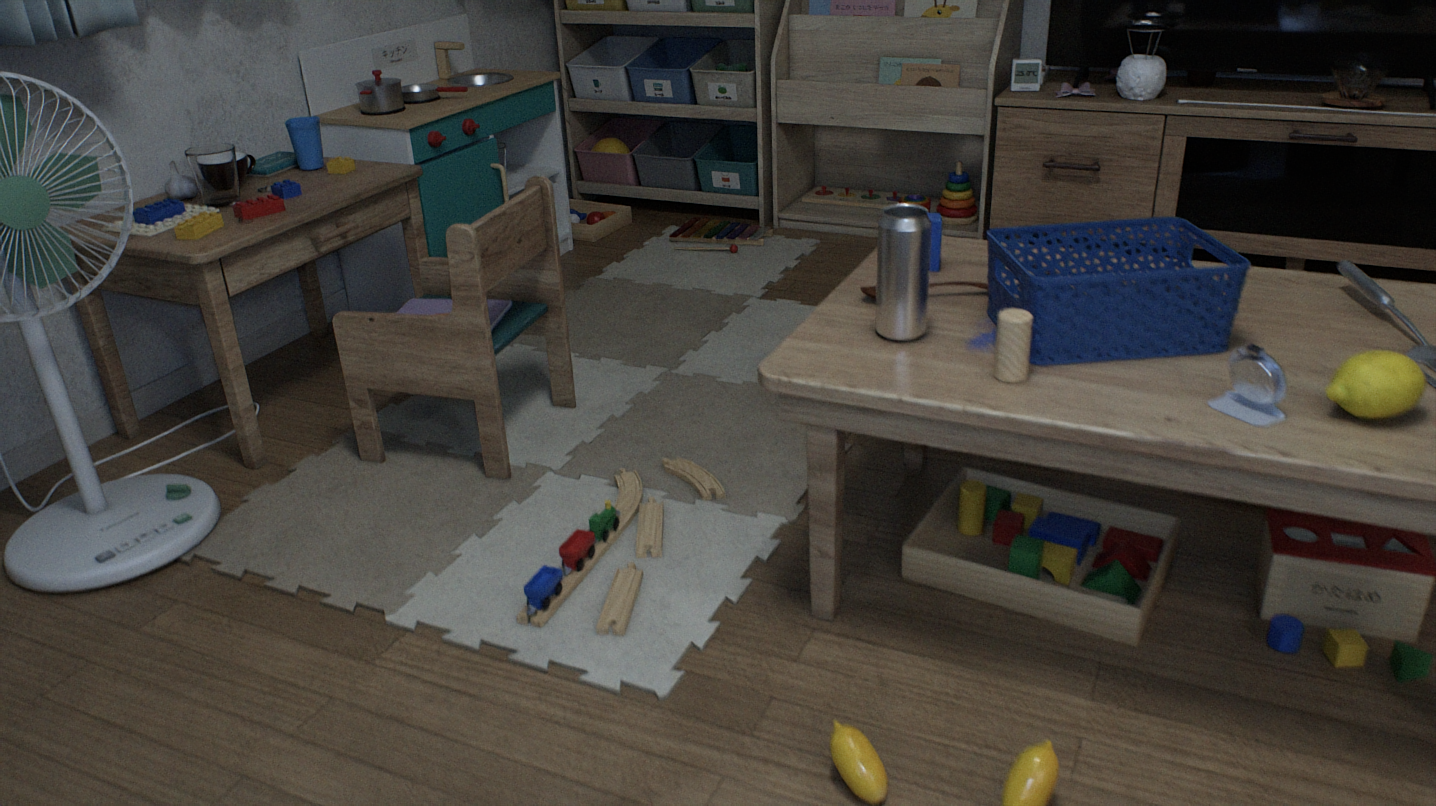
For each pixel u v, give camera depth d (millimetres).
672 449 2032
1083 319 1340
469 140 2626
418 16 2815
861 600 1618
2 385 1997
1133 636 1496
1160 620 1549
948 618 1573
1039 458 1294
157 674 1536
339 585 1693
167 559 1758
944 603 1604
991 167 2905
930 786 1296
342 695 1481
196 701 1482
